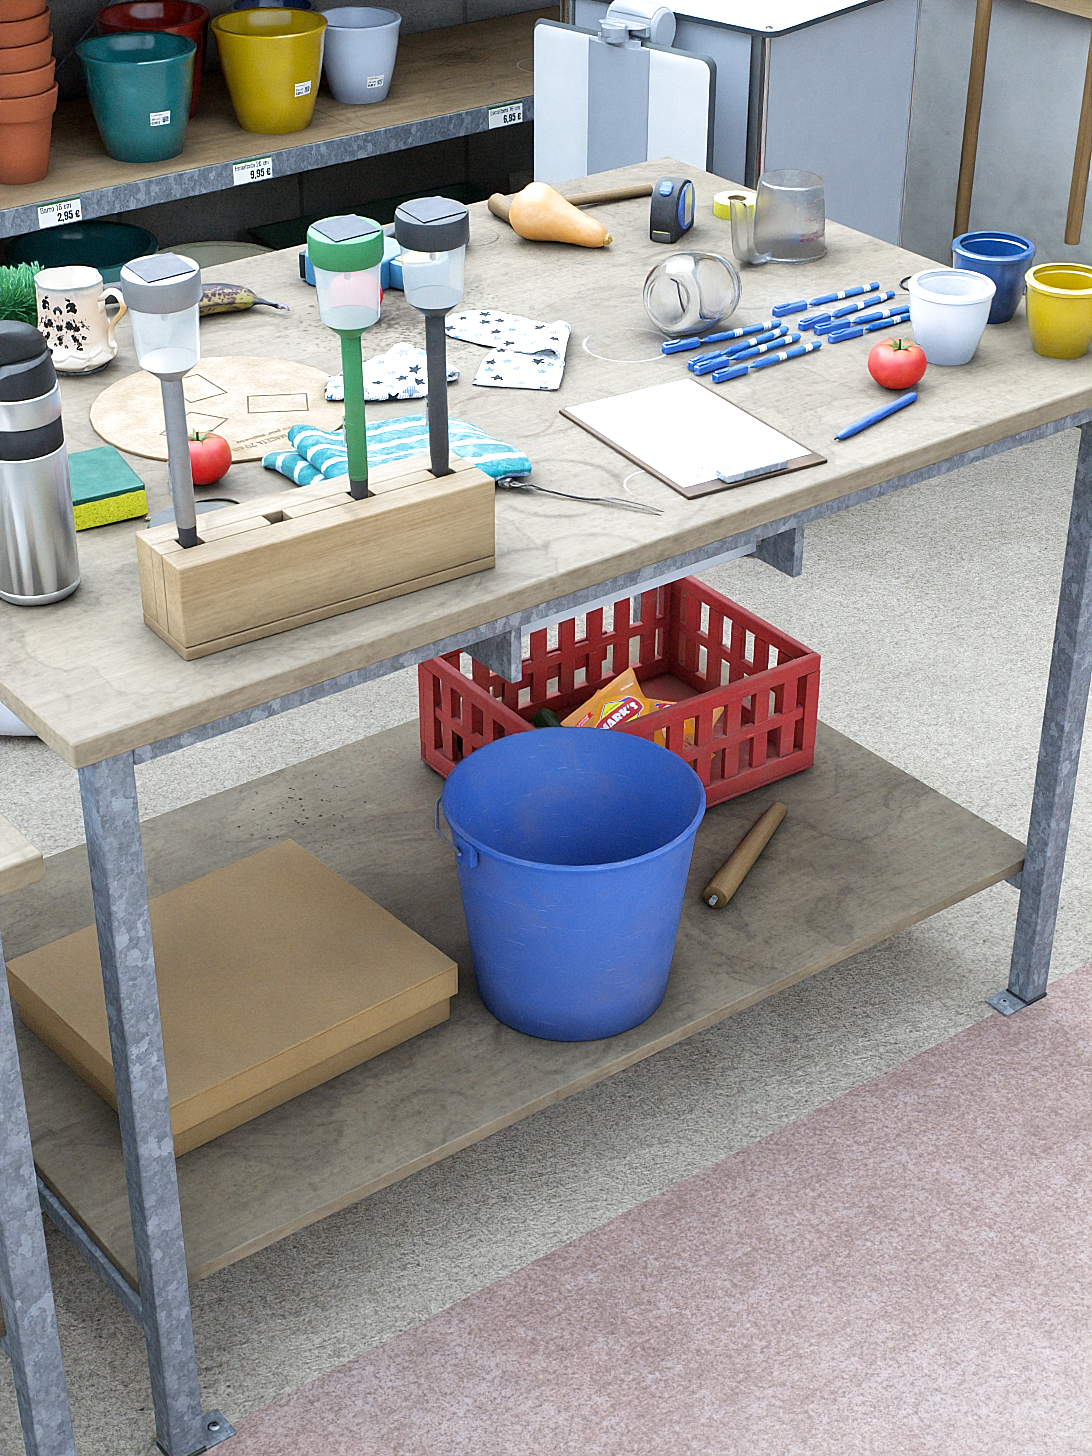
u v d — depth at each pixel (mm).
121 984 1970
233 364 2425
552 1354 2402
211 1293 2473
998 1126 2705
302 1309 2454
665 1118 2714
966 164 4184
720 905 2719
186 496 1867
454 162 4829
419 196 4718
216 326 2525
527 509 2147
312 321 2538
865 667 3611
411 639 1965
